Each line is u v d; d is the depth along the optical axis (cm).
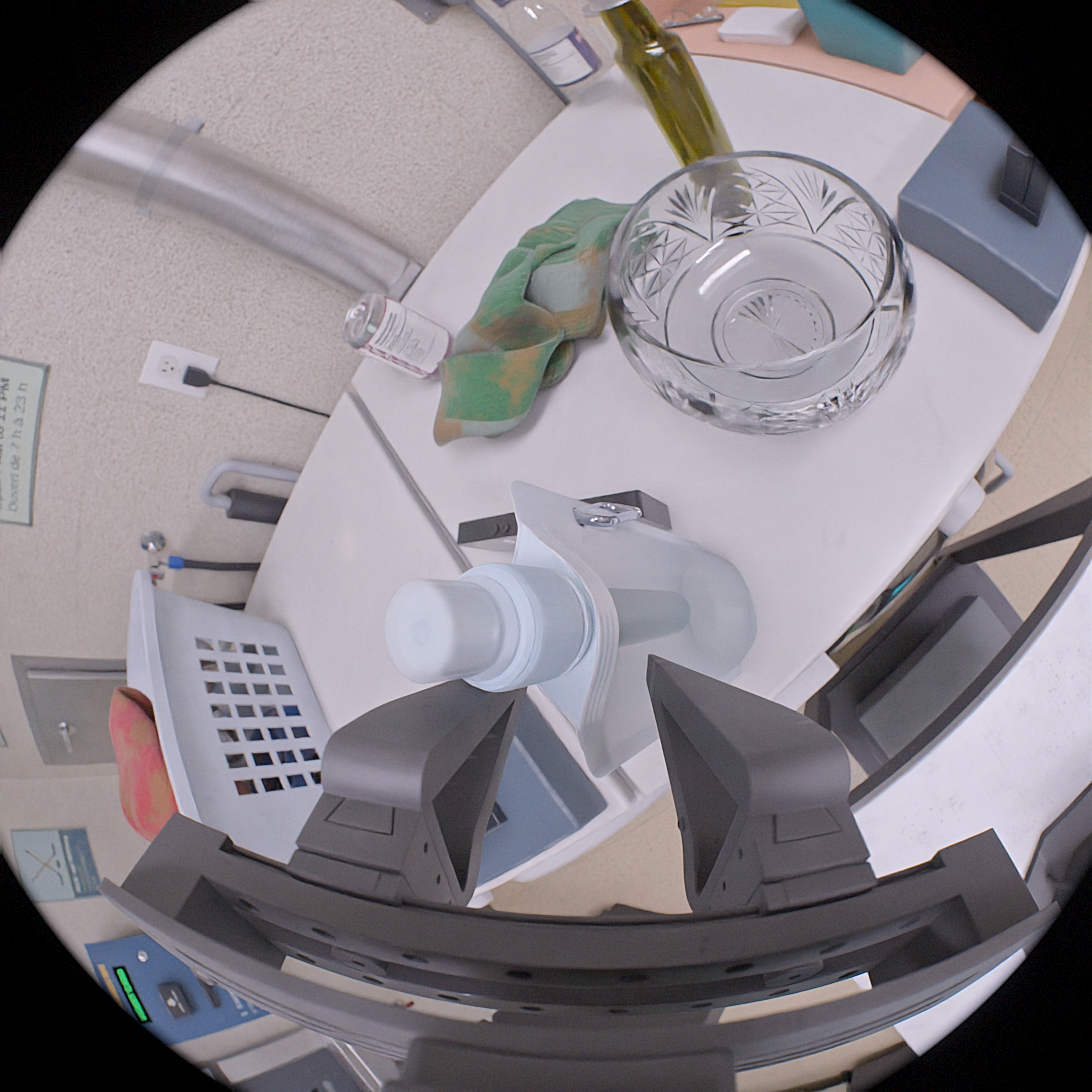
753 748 6.7
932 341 22.6
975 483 24.6
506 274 32.4
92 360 37.5
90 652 63.9
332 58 29.1
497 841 33.2
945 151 16.1
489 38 36.0
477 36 35.1
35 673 52.5
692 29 35.6
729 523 30.8
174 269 38.5
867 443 25.6
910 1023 15.8
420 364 44.8
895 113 21.1
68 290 28.6
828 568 26.7
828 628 26.3
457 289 49.9
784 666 27.7
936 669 62.0
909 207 19.4
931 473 22.9
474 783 10.2
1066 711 16.4
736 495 30.7
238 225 34.8
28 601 46.7
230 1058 43.8
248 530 77.1
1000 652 23.5
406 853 5.7
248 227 35.7
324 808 6.4
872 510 25.3
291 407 66.5
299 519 65.4
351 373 69.5
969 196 15.9
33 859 47.0
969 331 20.8
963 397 21.4
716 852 8.4
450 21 31.4
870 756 74.1
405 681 47.8
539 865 60.8
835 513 26.7
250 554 81.1
